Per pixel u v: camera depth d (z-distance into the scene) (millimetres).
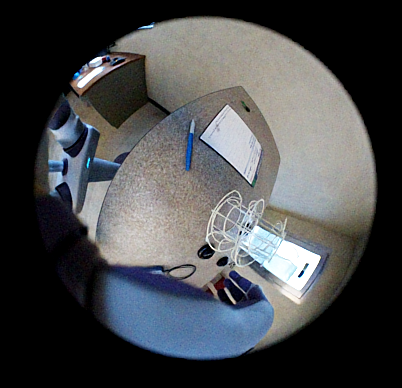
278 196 931
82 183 114
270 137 381
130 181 136
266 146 354
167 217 185
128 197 137
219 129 208
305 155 295
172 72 226
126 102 363
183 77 274
